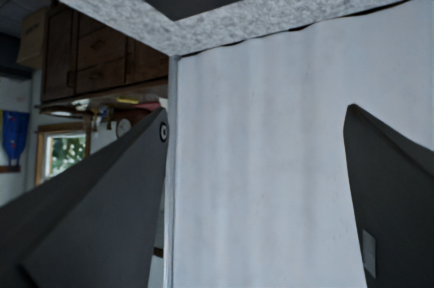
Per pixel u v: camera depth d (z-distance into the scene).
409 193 0.057
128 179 0.073
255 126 0.699
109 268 0.065
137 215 0.079
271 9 0.570
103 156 0.069
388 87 0.549
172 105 0.836
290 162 0.649
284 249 0.638
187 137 0.842
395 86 0.541
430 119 0.501
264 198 0.680
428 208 0.052
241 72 0.738
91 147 2.200
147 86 1.126
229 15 0.598
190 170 0.825
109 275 0.065
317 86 0.614
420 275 0.055
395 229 0.063
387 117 0.546
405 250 0.060
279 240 0.645
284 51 0.672
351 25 0.592
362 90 0.576
